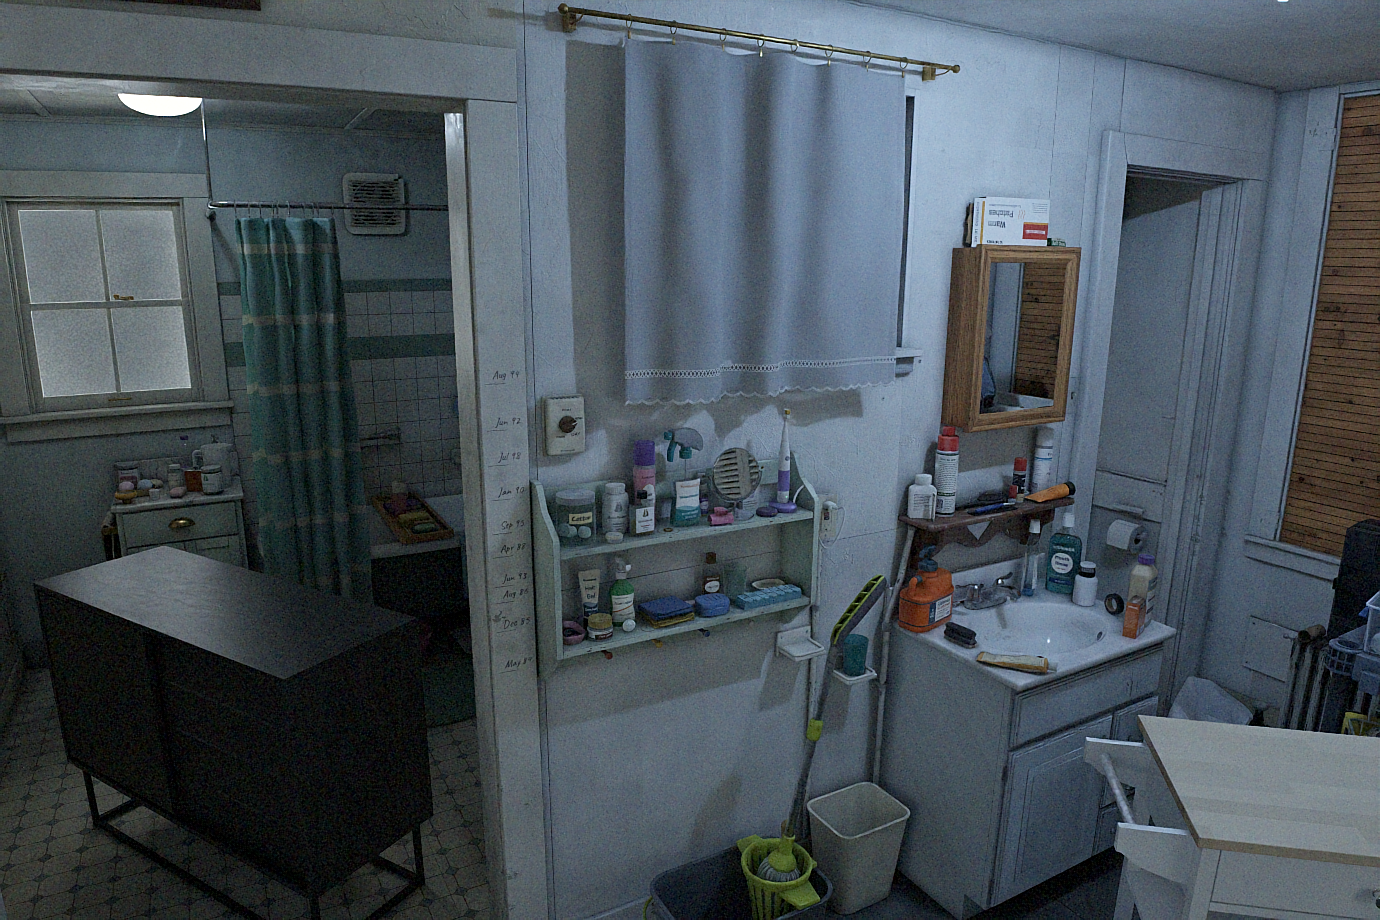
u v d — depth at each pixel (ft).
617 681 6.947
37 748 10.415
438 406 14.640
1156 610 11.190
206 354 12.763
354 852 7.283
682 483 6.507
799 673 7.874
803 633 7.736
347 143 13.158
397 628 7.446
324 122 12.518
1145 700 7.965
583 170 5.960
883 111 6.801
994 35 7.467
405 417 14.411
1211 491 10.490
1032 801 7.350
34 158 11.303
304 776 6.743
